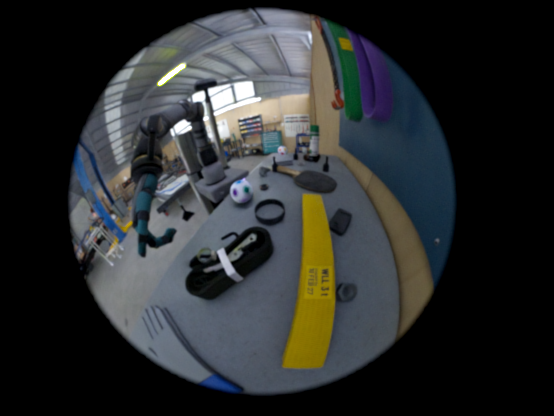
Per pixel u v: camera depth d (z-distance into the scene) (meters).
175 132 5.468
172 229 0.128
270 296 0.128
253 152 4.422
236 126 4.147
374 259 0.122
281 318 0.097
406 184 0.093
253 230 0.198
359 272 0.118
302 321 0.072
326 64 0.310
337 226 0.196
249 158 4.288
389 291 0.059
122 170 3.621
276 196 0.335
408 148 0.069
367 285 0.093
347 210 0.239
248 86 2.912
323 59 0.299
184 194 2.601
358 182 0.359
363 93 0.102
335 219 0.212
